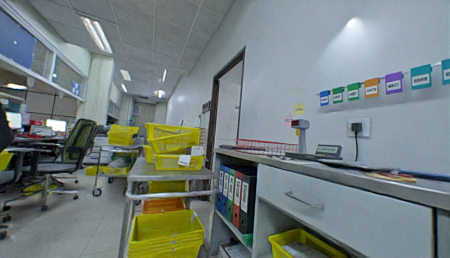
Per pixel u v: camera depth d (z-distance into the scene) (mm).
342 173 407
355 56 758
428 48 553
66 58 3668
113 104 8513
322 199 446
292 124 823
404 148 579
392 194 321
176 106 6636
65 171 2047
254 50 1582
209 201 2481
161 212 1168
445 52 519
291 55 1128
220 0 2170
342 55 812
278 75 1227
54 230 1463
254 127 1438
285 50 1188
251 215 847
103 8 2496
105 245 1326
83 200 2138
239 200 917
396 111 609
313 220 463
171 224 1091
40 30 2791
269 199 633
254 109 1469
